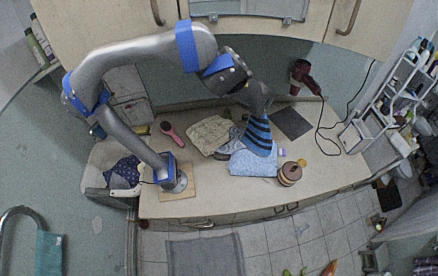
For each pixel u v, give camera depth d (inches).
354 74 26.64
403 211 39.93
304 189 21.11
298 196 20.54
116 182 29.62
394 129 30.05
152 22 7.27
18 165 10.22
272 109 31.69
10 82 7.51
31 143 13.37
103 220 31.06
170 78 25.83
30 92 12.31
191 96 30.21
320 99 33.12
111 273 26.07
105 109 9.13
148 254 41.52
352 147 22.68
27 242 8.22
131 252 38.05
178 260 40.90
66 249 16.12
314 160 24.01
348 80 28.36
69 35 5.66
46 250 10.22
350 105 36.25
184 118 30.58
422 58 12.53
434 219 14.13
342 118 41.53
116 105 27.09
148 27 7.49
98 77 6.45
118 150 34.37
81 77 5.67
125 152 35.32
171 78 25.87
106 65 6.17
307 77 21.55
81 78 5.70
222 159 24.00
